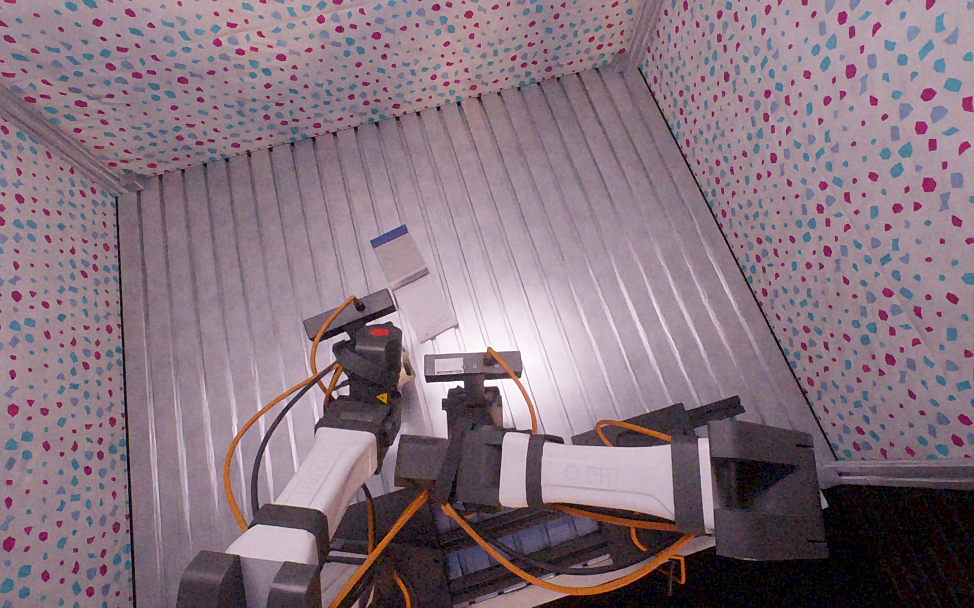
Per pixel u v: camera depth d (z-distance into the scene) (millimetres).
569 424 810
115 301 872
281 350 851
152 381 847
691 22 836
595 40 976
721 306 867
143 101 813
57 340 723
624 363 835
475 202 943
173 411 817
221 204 948
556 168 966
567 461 395
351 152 984
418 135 996
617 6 914
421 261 877
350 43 824
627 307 869
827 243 680
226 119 895
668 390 820
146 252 915
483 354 594
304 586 324
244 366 841
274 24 755
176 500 771
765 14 675
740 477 377
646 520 403
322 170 971
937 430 594
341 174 968
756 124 751
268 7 728
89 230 857
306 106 920
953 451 581
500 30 888
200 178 968
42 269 733
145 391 829
